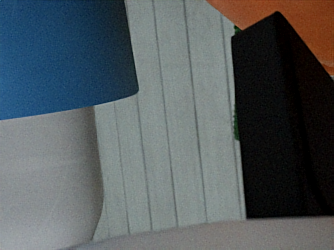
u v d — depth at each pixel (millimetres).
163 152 1193
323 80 64
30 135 373
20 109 178
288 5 98
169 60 1132
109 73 192
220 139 1043
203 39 1041
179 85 1118
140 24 1195
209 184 1086
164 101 1170
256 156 53
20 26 177
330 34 100
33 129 373
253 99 56
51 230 382
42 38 179
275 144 52
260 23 61
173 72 1127
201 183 1106
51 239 384
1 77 176
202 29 1040
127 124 1290
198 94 1075
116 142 1340
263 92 56
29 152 373
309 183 50
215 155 1060
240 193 1019
